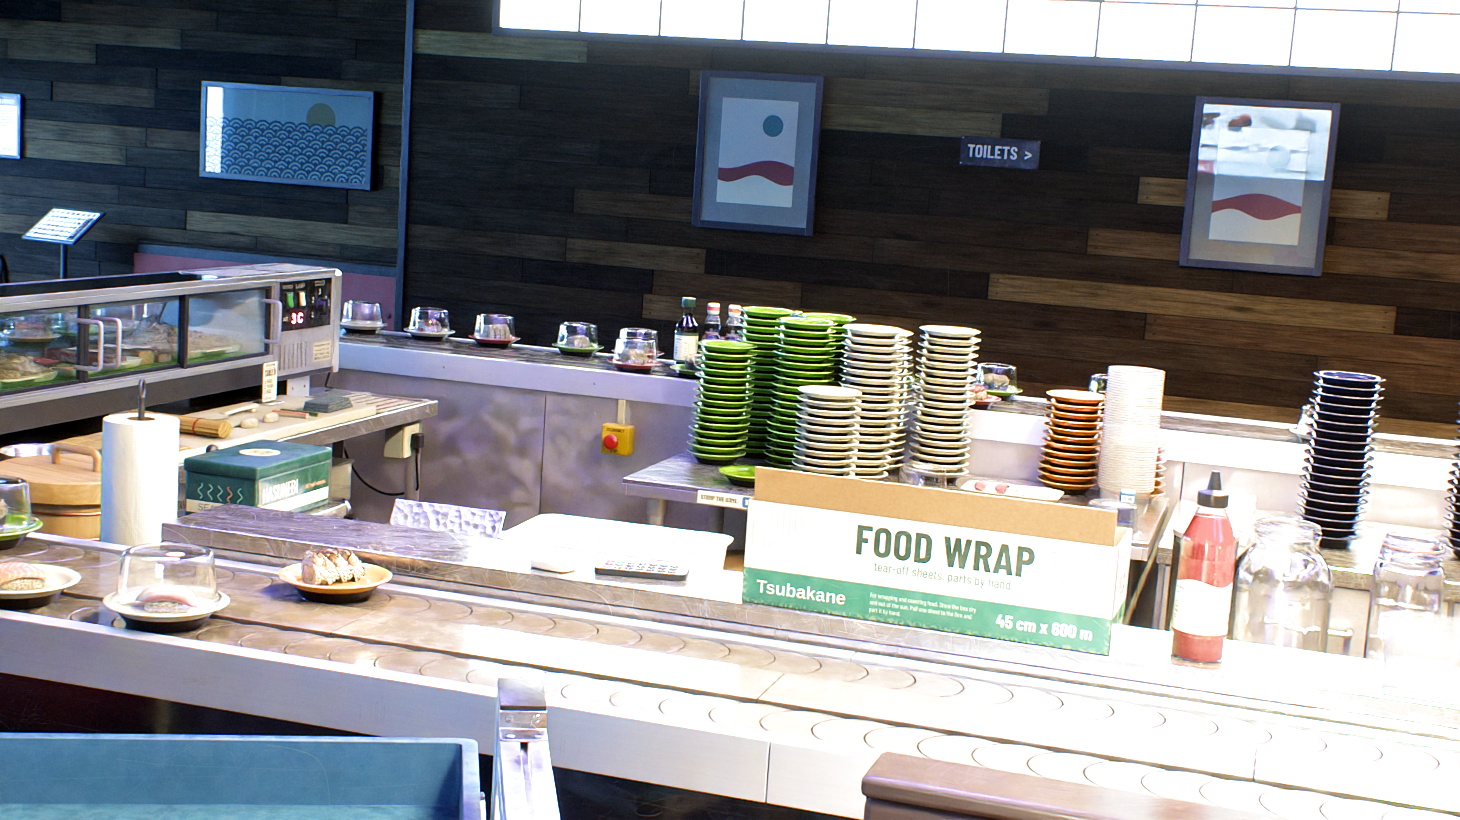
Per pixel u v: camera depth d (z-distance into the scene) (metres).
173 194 9.489
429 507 3.255
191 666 2.207
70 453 3.630
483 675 2.180
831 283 7.274
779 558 2.418
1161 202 6.867
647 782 2.069
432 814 1.784
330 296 4.871
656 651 2.330
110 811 1.742
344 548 2.506
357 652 2.240
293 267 4.837
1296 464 4.506
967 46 6.958
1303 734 2.168
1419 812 1.927
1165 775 1.986
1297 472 4.508
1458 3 6.441
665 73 7.381
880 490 2.359
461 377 5.148
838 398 4.261
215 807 1.768
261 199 9.341
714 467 4.598
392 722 2.134
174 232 9.518
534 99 7.559
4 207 9.806
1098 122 6.901
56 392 3.844
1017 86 6.976
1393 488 4.458
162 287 4.160
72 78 9.590
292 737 1.787
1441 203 6.581
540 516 3.278
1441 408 6.659
